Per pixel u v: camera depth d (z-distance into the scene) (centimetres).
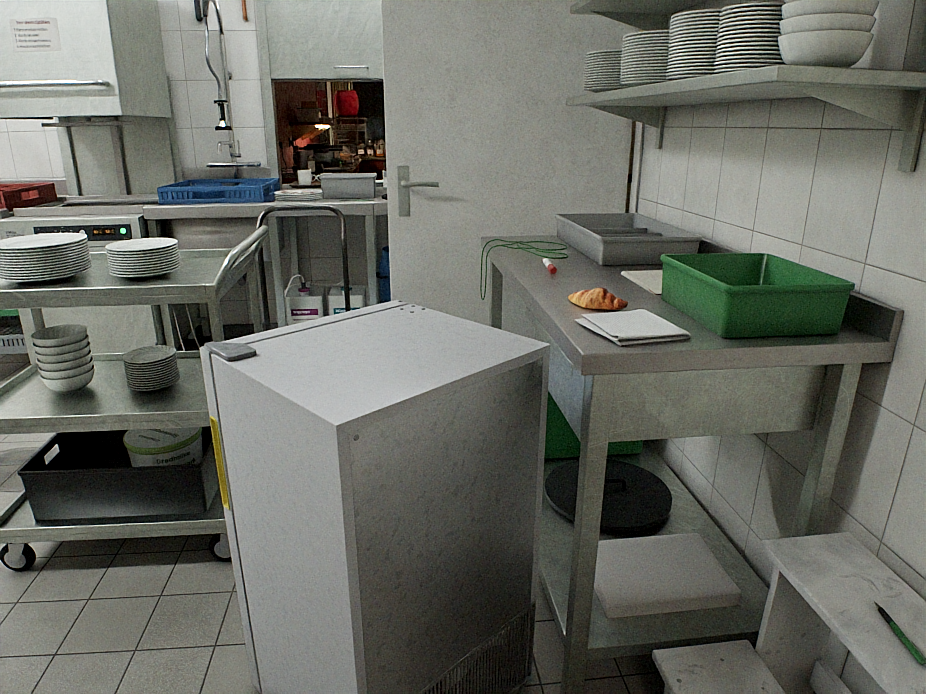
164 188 291.8
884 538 115.1
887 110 102.4
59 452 195.3
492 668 134.0
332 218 365.2
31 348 296.0
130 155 337.4
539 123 222.0
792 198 139.5
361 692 101.8
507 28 210.8
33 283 167.2
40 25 252.3
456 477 106.1
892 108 102.4
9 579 176.4
